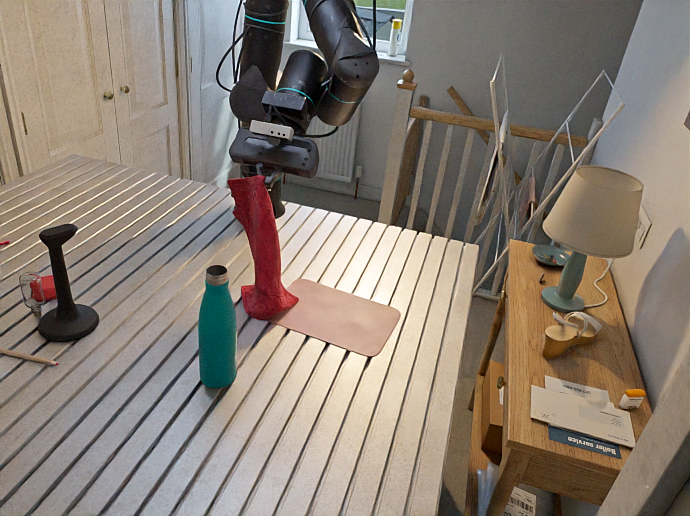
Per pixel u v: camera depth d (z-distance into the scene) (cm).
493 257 403.6
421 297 140.4
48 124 201.9
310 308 131.2
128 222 157.8
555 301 161.4
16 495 83.3
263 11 133.0
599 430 120.5
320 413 105.1
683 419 27.7
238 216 130.6
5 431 93.6
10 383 102.0
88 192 171.3
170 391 104.4
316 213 175.1
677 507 28.7
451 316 134.6
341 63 114.7
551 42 327.5
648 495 29.6
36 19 185.5
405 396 111.3
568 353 143.8
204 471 90.2
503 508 130.3
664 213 153.4
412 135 340.3
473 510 169.4
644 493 30.1
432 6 335.3
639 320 153.6
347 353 120.7
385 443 99.0
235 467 92.9
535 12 322.3
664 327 136.5
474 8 329.8
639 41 220.6
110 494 85.0
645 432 34.5
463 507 192.8
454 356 121.7
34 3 183.2
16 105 182.8
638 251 166.9
